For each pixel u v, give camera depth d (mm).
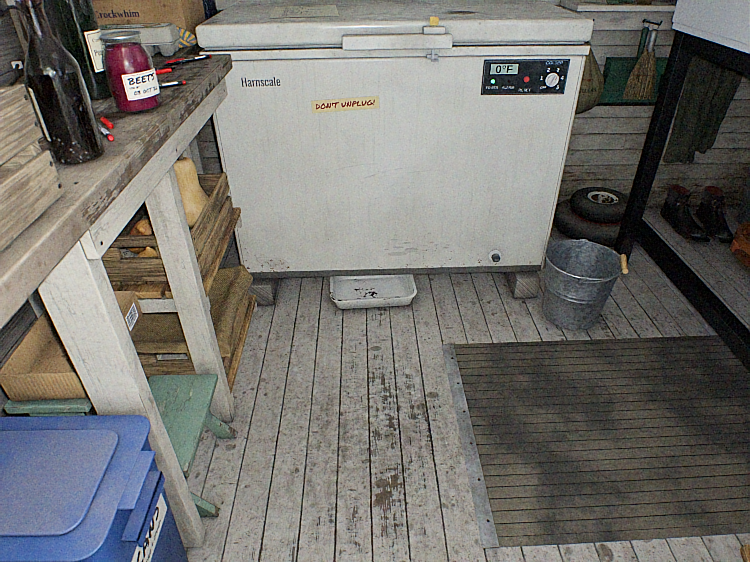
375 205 1692
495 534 1155
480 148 1590
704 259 2106
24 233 544
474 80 1472
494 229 1758
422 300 1895
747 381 1533
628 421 1417
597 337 1713
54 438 813
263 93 1474
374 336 1732
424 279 2008
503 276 2019
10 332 1165
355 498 1239
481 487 1254
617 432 1387
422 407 1473
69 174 677
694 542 1132
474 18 1404
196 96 1050
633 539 1141
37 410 945
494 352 1654
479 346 1679
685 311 1823
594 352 1650
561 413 1445
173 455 990
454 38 1400
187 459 1089
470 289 1949
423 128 1549
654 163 1808
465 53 1427
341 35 1387
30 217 551
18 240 532
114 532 730
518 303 1874
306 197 1667
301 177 1627
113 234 740
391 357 1647
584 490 1243
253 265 1811
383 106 1507
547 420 1423
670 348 1660
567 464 1306
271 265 1813
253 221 1711
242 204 1674
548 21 1385
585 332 1735
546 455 1330
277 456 1340
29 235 540
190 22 1468
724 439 1357
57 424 845
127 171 733
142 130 824
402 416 1447
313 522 1188
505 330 1750
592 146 2318
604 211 2136
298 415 1454
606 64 2069
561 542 1140
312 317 1820
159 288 1234
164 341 1391
